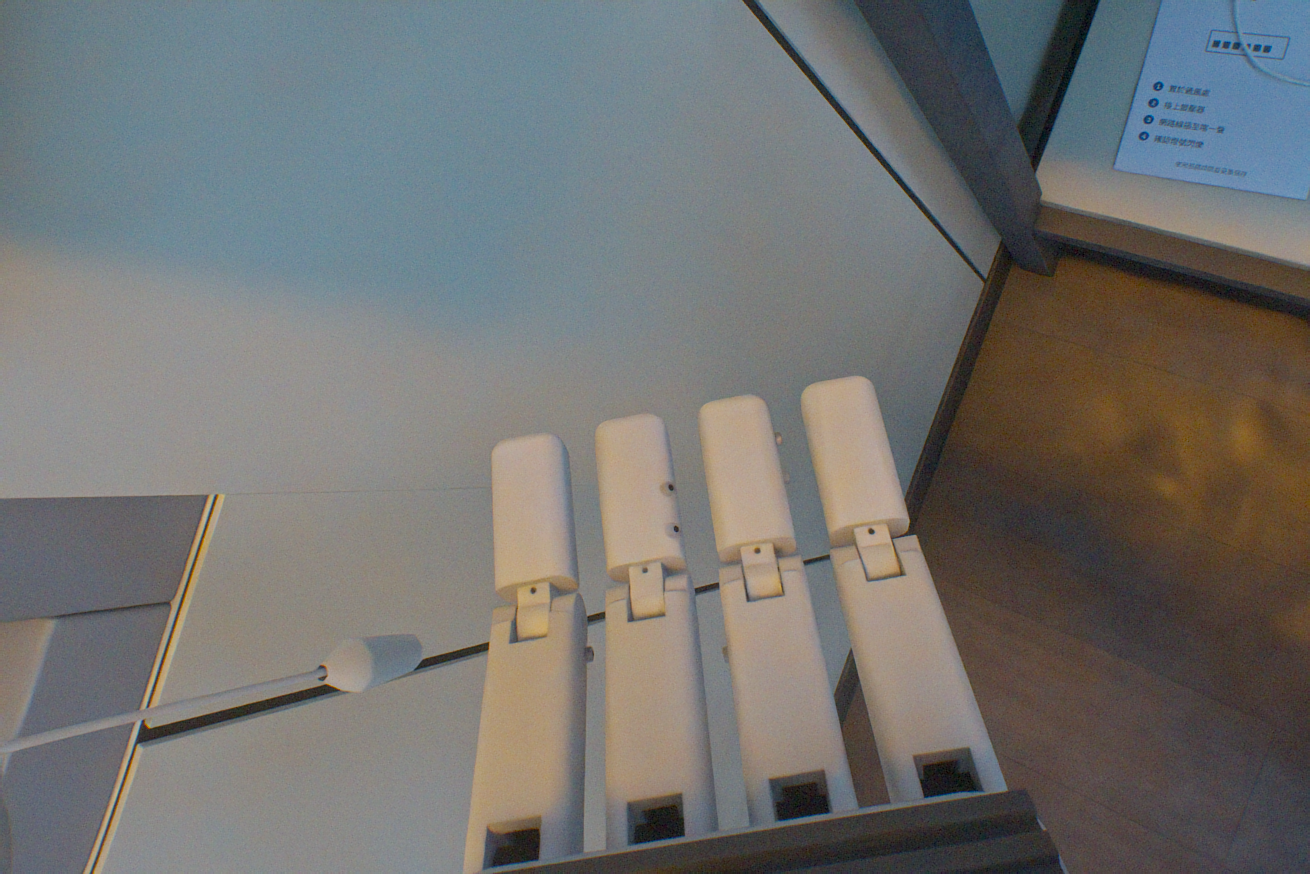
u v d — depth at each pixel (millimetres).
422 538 351
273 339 267
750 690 144
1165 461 1017
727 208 471
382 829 392
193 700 201
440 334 323
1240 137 801
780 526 166
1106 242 858
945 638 146
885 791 1107
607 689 150
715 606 645
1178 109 823
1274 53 796
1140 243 846
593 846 596
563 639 158
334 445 299
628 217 398
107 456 236
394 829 399
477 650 413
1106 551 1032
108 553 251
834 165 570
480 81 302
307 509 298
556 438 181
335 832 365
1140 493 1024
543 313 369
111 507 247
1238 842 955
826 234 596
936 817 110
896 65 549
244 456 271
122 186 218
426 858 429
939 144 734
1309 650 945
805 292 598
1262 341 989
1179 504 1007
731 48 425
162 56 216
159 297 234
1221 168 805
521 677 154
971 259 950
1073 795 1023
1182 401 1016
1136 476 1027
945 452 1115
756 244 513
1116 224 856
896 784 131
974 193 798
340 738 349
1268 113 793
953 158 710
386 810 390
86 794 269
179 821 296
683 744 140
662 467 174
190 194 233
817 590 861
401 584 350
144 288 230
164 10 213
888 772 134
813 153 538
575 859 120
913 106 655
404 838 408
